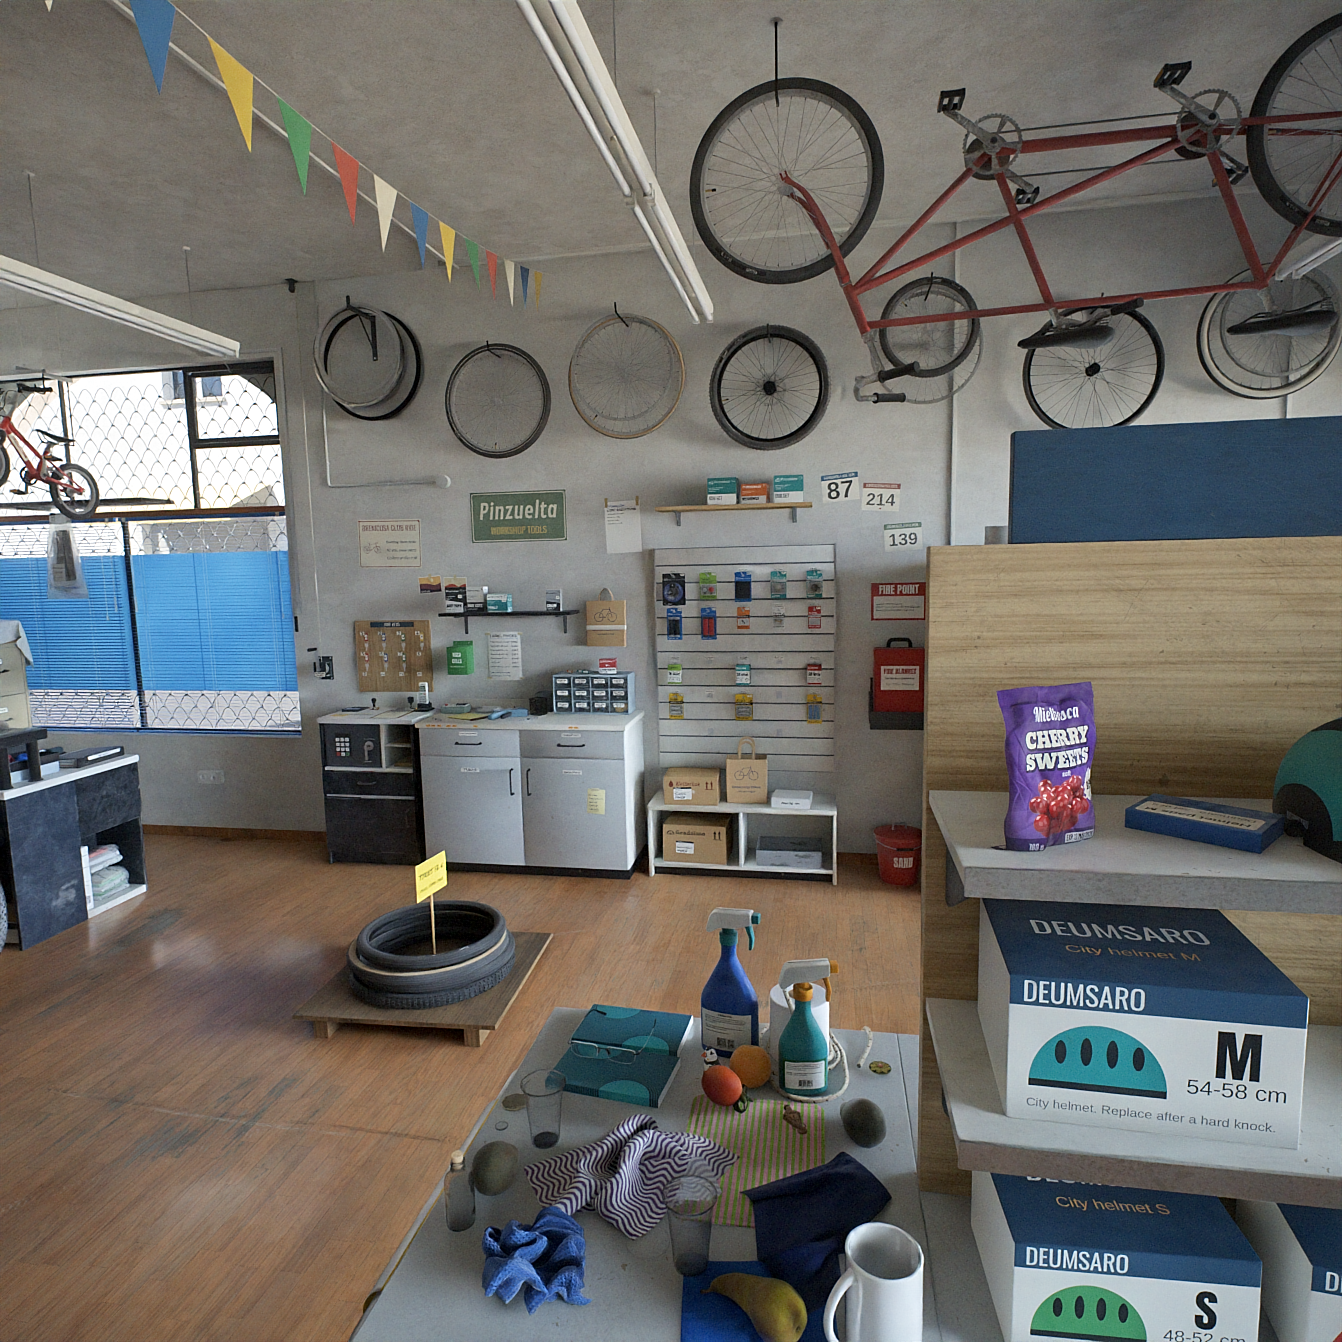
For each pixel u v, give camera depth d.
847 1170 1.217
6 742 4.003
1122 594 1.065
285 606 5.592
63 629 5.931
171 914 4.491
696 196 2.919
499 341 5.015
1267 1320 0.995
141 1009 3.517
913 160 3.782
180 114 3.269
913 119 3.428
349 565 5.367
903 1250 0.985
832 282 4.636
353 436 5.257
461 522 5.196
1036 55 3.008
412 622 5.317
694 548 4.923
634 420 4.926
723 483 4.728
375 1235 2.296
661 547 4.987
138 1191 2.480
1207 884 0.800
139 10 1.667
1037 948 0.955
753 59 2.994
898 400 3.118
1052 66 3.078
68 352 5.550
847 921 4.218
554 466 5.046
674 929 4.170
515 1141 1.334
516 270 4.946
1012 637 1.095
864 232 2.844
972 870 0.839
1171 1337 0.922
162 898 4.716
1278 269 3.919
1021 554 1.081
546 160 3.706
